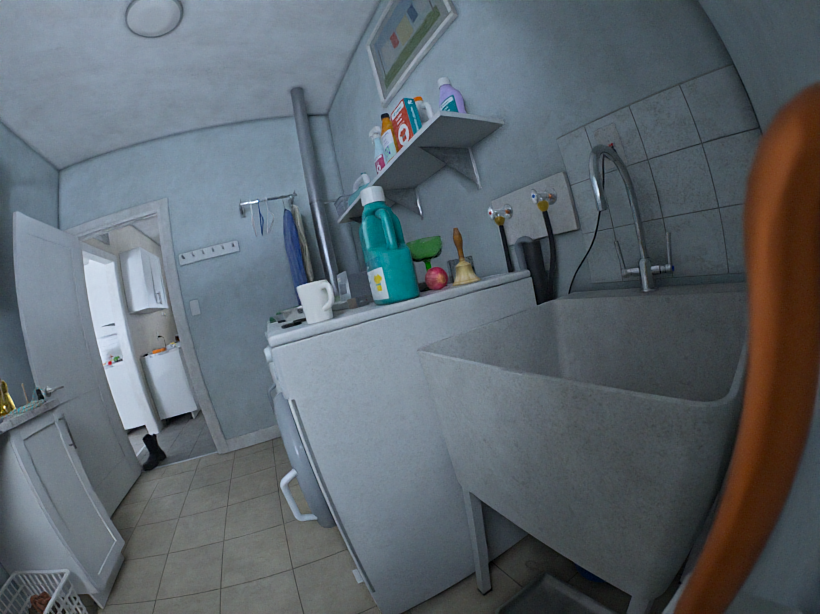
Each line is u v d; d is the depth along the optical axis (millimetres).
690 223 515
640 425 229
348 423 632
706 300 449
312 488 697
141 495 1494
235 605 733
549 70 699
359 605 753
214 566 934
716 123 373
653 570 215
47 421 711
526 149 896
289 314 807
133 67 1056
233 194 2197
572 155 754
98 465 1308
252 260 2283
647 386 604
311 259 2489
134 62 1025
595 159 510
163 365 3021
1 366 767
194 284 2084
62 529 542
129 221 1841
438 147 1071
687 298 489
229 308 2208
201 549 1038
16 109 663
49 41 494
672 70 406
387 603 663
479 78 947
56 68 672
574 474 321
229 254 2202
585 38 552
